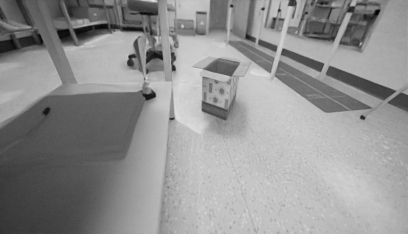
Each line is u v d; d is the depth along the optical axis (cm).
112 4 351.6
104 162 34.5
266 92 126.9
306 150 74.0
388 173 65.9
